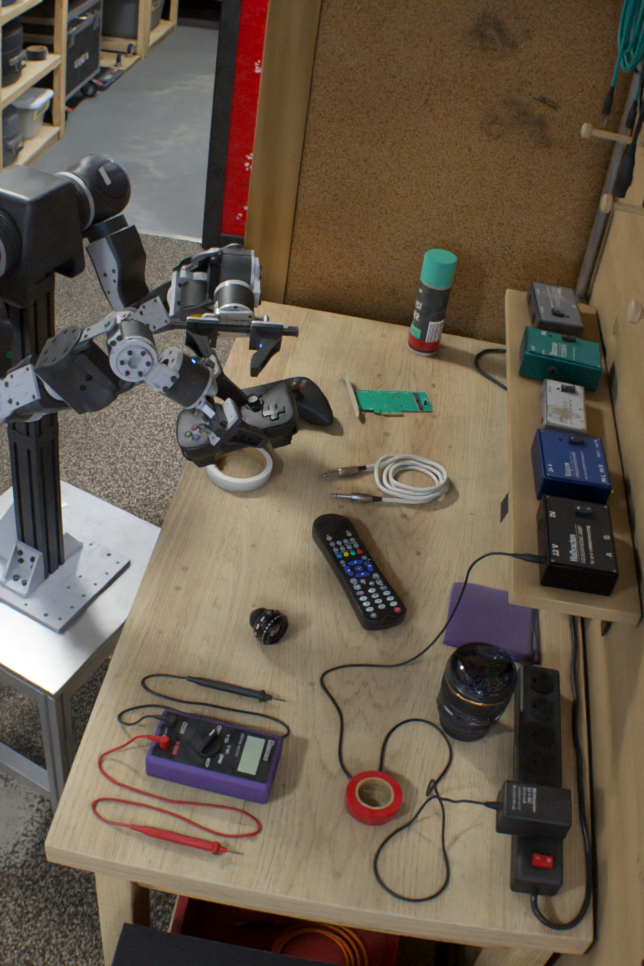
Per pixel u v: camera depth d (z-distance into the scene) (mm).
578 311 1607
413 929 1045
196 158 4658
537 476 1282
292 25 1670
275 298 2010
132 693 1218
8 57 3937
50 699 1684
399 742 1211
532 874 1045
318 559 1440
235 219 3866
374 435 1680
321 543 1438
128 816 1084
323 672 1282
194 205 4252
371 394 1762
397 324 2017
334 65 1713
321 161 1828
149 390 3180
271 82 1740
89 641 1769
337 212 1887
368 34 1670
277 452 1614
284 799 1129
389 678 1287
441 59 1680
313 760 1176
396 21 1649
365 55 1694
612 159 1628
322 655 1304
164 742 1111
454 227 1873
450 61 1680
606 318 1619
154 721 1190
